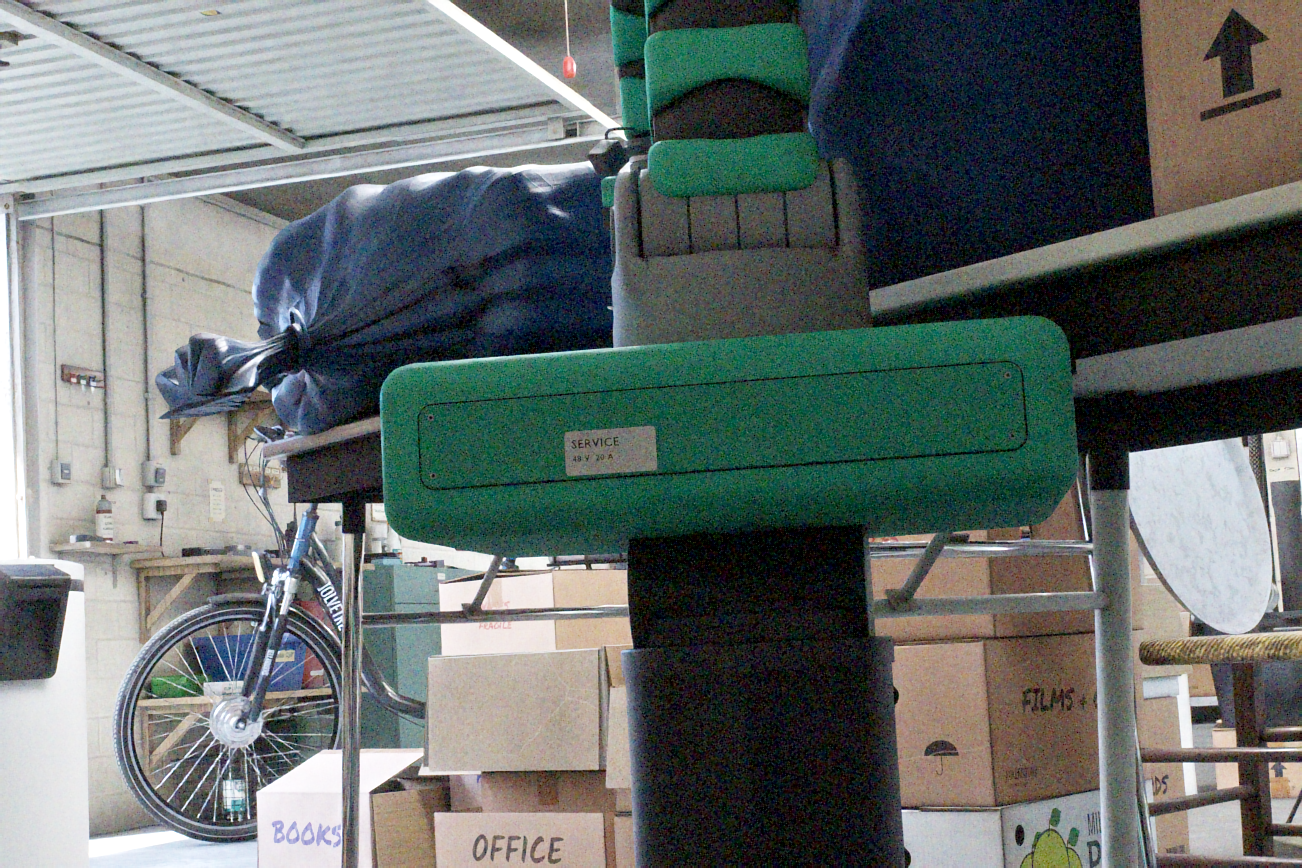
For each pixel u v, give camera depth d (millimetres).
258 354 1976
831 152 1374
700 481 1069
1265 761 2584
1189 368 1702
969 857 2800
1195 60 1174
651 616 1172
